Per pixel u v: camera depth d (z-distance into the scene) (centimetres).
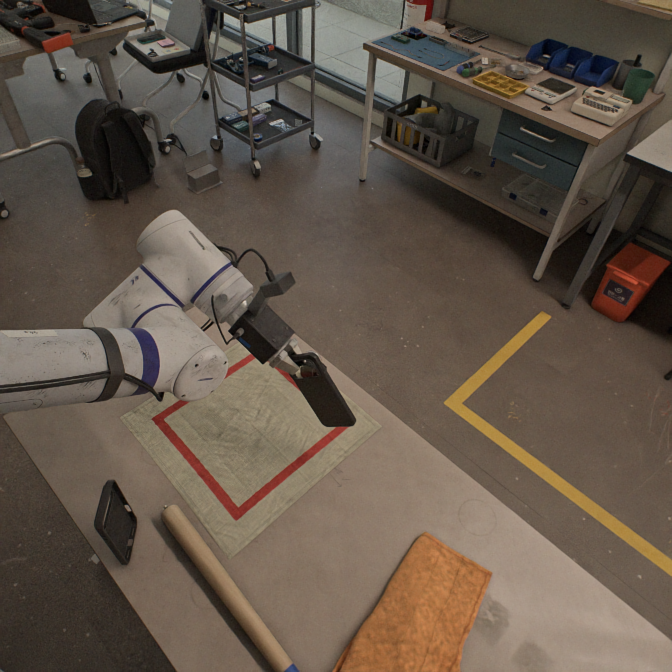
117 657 144.8
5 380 59.4
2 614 150.7
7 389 58.0
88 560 161.4
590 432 199.0
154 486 101.9
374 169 315.6
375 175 311.3
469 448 192.4
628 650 86.4
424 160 280.8
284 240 267.7
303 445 108.9
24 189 288.0
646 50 223.8
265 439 109.5
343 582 91.7
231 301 90.2
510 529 99.1
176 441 108.4
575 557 167.8
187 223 91.4
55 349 64.6
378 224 279.7
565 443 195.4
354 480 104.4
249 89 271.5
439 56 242.9
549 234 243.9
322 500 101.4
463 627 86.4
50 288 238.3
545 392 210.6
